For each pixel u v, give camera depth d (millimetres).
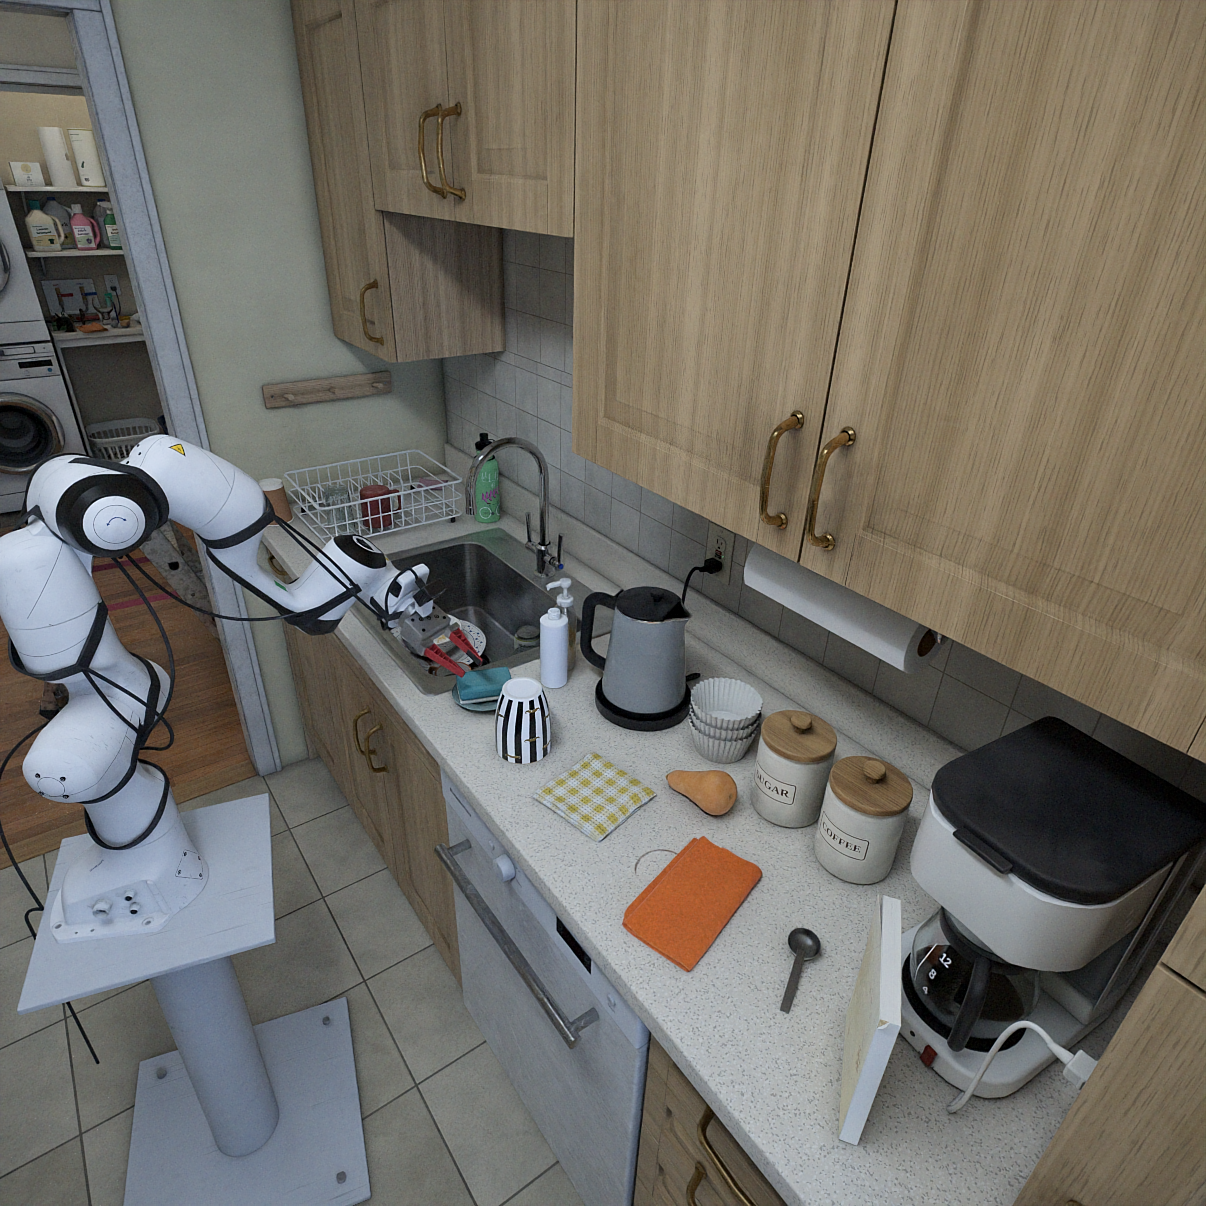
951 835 769
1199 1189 467
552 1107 1440
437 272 1833
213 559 1148
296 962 1979
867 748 1356
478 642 1945
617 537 1833
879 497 850
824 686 1400
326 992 1910
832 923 1042
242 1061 1473
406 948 2023
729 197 899
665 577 1701
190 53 1706
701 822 1197
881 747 1329
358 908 2127
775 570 1113
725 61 853
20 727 2754
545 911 1187
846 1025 909
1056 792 791
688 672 1553
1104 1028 923
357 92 1609
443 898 1746
